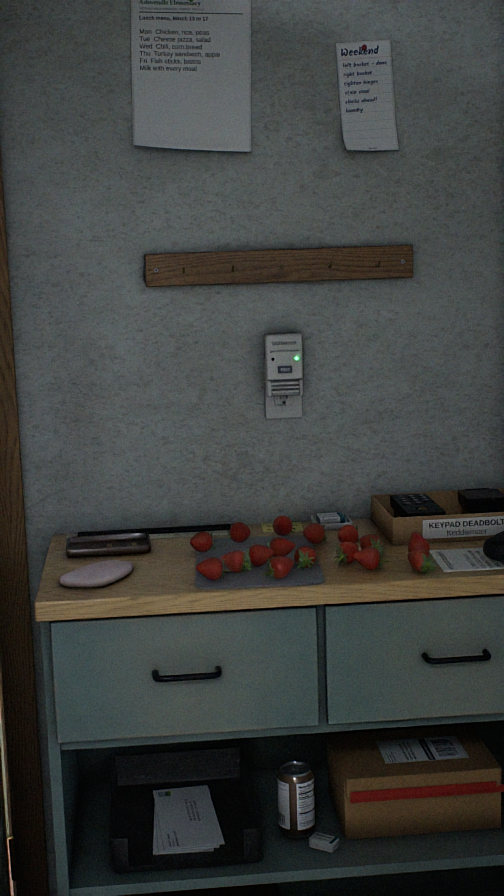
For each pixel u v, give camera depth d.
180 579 2.070
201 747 2.498
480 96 2.349
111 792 2.293
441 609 2.045
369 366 2.414
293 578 2.044
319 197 2.352
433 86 2.338
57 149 2.292
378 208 2.366
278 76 2.308
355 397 2.421
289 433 2.420
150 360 2.372
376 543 2.165
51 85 2.272
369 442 2.439
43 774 2.486
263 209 2.345
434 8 2.315
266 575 2.051
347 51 2.312
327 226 2.362
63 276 2.330
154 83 2.287
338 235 2.367
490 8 2.325
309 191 2.348
